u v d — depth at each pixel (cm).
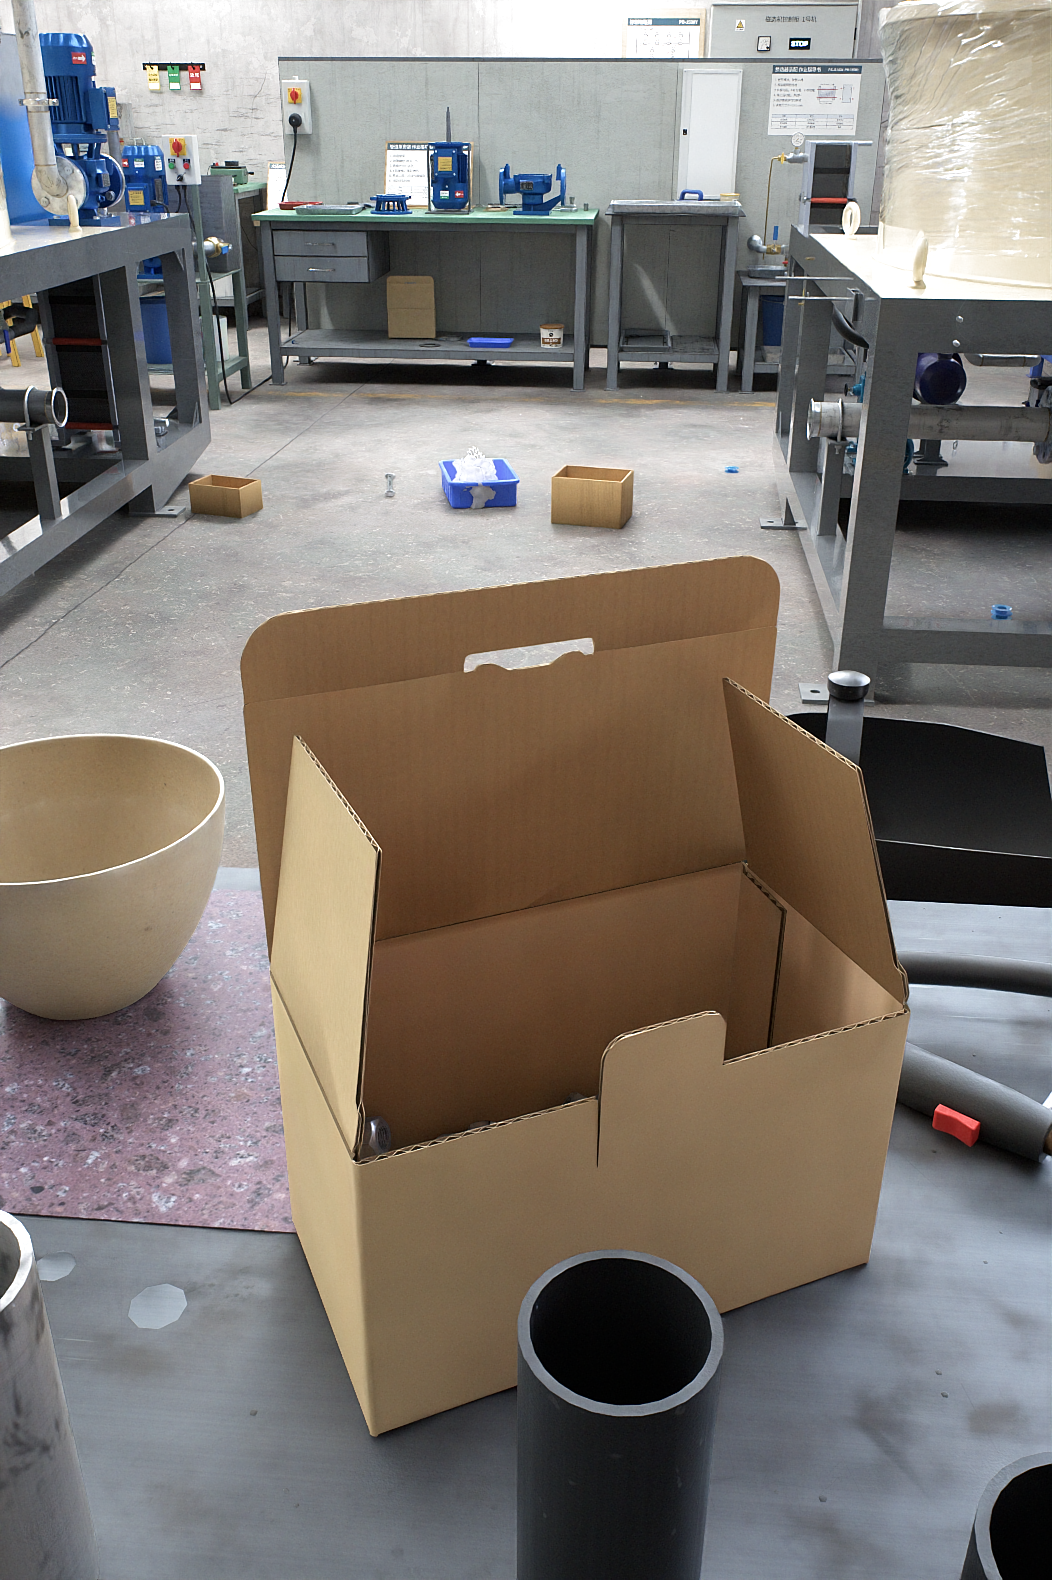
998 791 116.8
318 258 639.9
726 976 67.6
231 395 643.5
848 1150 57.0
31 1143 67.8
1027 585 394.2
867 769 119.5
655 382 679.2
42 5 813.7
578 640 351.9
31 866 83.2
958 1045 75.5
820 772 52.4
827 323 415.3
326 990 48.8
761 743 56.6
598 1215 52.5
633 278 693.7
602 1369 44.0
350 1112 46.7
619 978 64.8
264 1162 66.7
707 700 59.3
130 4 809.3
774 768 56.5
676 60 648.4
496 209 661.3
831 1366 56.2
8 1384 40.8
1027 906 97.7
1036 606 377.7
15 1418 41.5
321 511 461.7
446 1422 53.7
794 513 415.1
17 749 81.7
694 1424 38.0
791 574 402.4
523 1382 38.9
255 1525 49.8
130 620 363.8
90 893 68.4
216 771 78.5
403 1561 48.6
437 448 546.9
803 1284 60.1
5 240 364.8
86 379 453.0
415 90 663.7
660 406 625.3
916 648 307.5
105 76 828.1
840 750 101.6
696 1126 52.6
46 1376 42.7
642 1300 42.4
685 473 511.9
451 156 624.3
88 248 391.5
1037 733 301.2
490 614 53.0
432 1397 53.2
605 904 62.5
